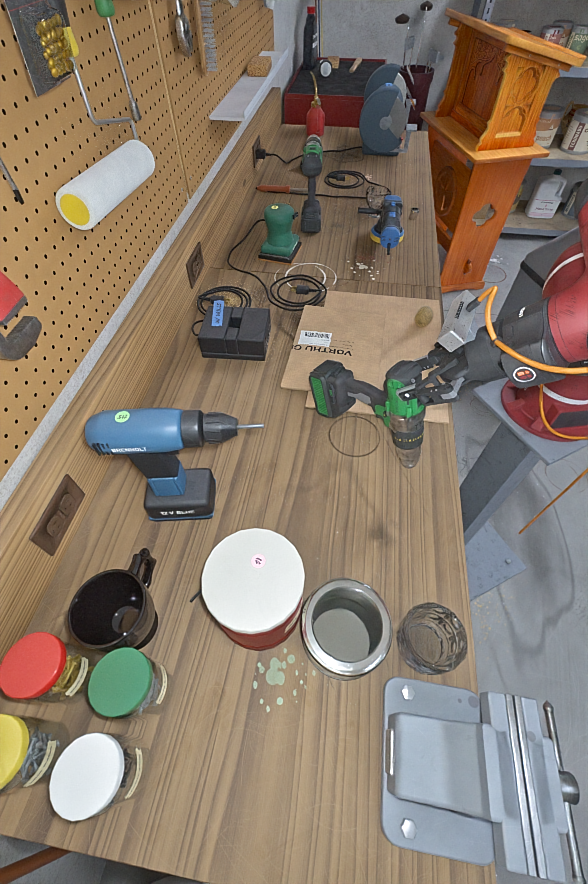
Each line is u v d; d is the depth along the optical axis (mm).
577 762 1229
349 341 981
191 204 1120
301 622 563
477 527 1413
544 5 2374
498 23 2322
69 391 713
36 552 617
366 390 726
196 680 575
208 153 1132
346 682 573
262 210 1397
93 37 631
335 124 1993
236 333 922
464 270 2503
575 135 2536
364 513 725
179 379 924
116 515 726
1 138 496
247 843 478
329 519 719
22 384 575
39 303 587
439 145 2395
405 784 454
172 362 957
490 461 1130
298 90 1988
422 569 666
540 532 1659
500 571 1553
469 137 2129
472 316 532
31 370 588
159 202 895
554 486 1784
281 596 507
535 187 2908
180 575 662
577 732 1271
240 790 506
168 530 708
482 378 549
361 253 1232
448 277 2534
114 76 692
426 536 699
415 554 681
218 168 1288
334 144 1740
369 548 687
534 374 475
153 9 784
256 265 1197
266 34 1545
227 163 1309
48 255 593
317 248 1250
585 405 856
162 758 525
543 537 1646
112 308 768
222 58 1149
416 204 1415
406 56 2631
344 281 1147
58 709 556
